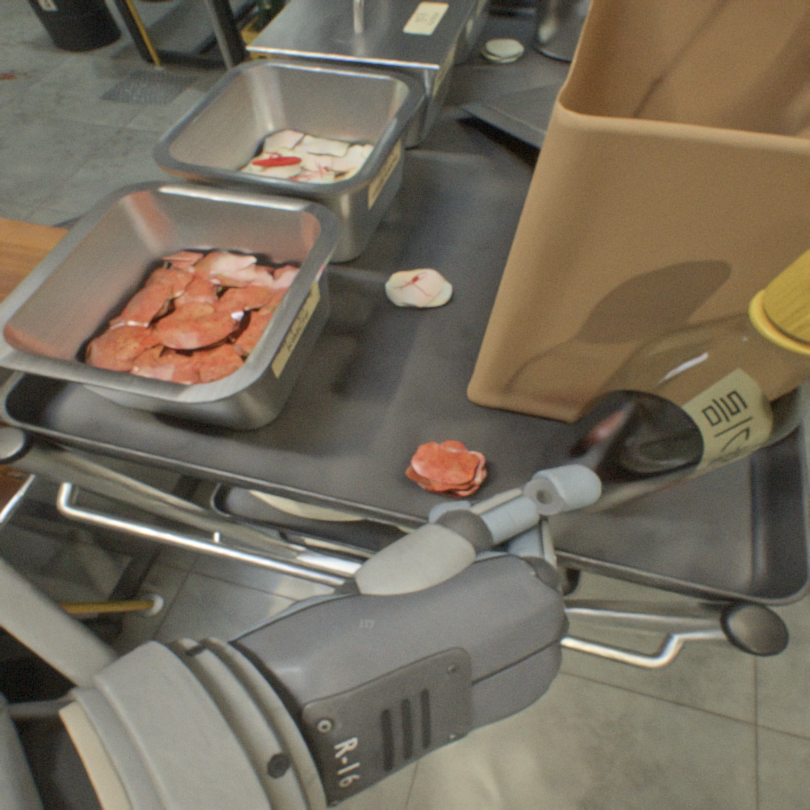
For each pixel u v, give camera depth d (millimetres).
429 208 395
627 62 274
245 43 2249
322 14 388
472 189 406
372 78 345
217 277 305
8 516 537
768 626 207
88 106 2010
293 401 307
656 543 258
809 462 1161
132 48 2248
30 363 224
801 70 258
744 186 126
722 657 961
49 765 75
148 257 315
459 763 886
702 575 249
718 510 266
